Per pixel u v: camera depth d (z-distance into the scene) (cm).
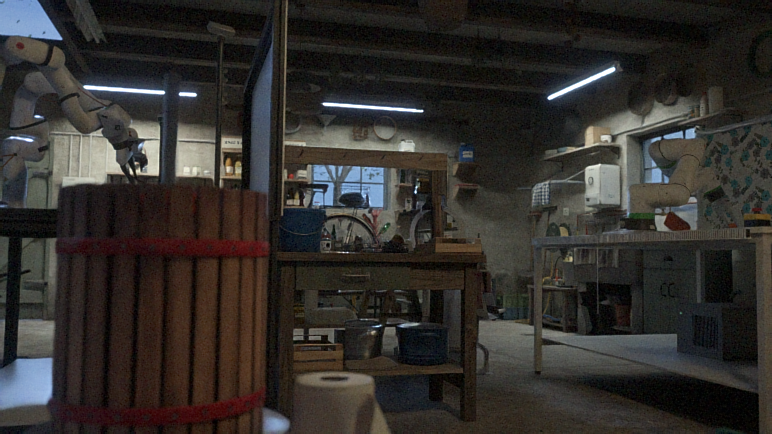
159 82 782.2
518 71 725.7
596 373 441.0
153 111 778.7
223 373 96.8
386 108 785.8
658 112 648.9
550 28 546.1
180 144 784.4
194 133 789.2
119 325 91.9
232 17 566.8
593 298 594.0
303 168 820.2
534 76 734.1
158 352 92.2
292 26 579.7
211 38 637.2
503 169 888.9
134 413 90.8
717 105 555.7
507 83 725.2
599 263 623.8
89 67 679.5
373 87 776.8
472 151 858.0
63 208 98.1
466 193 873.5
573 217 792.3
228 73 735.0
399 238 472.0
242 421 99.7
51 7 510.7
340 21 586.7
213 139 794.5
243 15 569.3
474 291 311.3
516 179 893.0
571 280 710.9
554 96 716.1
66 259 96.3
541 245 433.3
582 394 372.2
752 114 537.4
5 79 740.3
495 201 883.4
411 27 599.4
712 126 579.4
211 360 95.5
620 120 708.0
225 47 649.8
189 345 95.9
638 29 567.7
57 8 527.7
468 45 621.3
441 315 353.0
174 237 93.6
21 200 292.6
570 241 391.6
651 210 352.8
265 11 564.9
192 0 542.0
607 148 719.9
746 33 545.7
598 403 349.5
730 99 557.0
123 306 92.0
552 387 391.3
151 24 549.5
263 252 105.5
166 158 107.9
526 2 537.7
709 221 470.6
